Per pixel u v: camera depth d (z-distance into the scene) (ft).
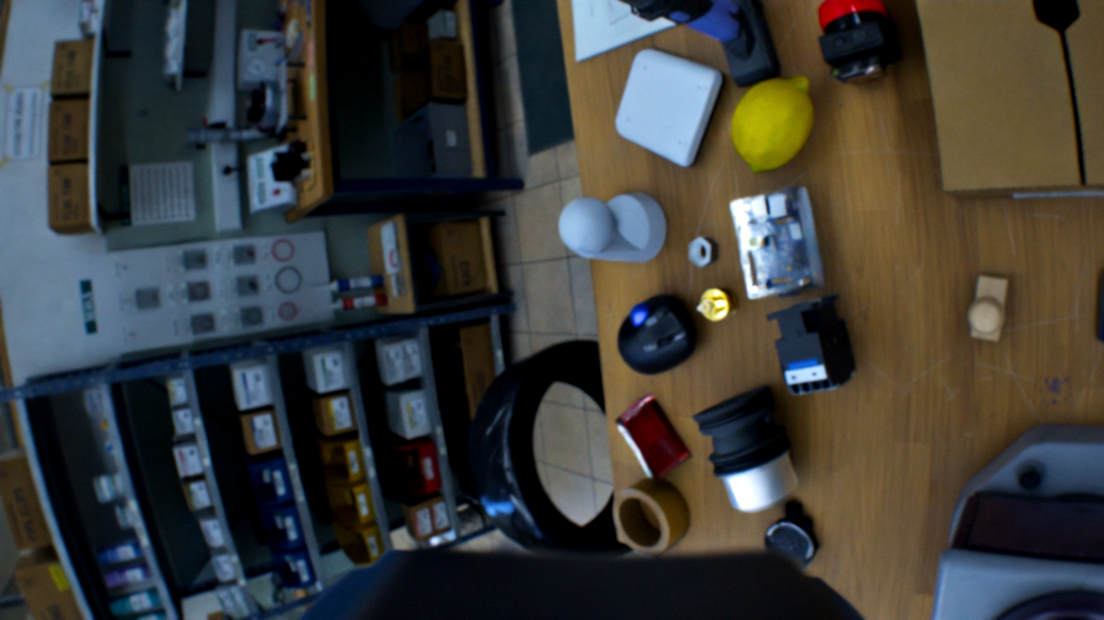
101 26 4.273
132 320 5.190
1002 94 0.847
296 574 5.718
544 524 4.189
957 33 0.891
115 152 5.078
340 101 7.091
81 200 4.339
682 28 1.864
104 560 4.023
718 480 2.034
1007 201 1.129
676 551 2.250
